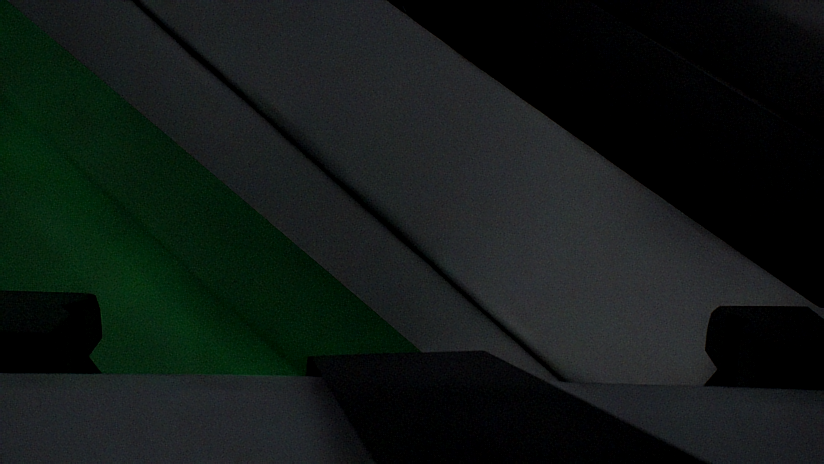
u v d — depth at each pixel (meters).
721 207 0.310
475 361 0.069
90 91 0.147
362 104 0.179
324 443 0.059
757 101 0.251
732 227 0.315
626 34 0.276
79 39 0.204
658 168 0.325
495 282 0.157
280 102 0.184
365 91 0.180
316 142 0.178
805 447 0.061
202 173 0.136
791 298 0.144
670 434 0.062
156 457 0.057
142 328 0.165
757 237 0.307
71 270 0.175
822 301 0.306
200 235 0.131
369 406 0.053
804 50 0.222
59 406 0.064
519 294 0.155
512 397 0.055
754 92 0.249
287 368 0.122
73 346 0.114
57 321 0.108
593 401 0.066
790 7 0.215
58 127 0.146
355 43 0.185
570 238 0.157
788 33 0.222
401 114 0.175
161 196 0.136
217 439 0.060
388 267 0.163
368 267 0.164
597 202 0.158
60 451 0.058
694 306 0.147
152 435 0.060
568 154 0.163
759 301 0.145
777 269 0.313
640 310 0.149
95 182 0.140
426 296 0.159
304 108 0.182
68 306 0.113
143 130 0.142
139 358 0.164
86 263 0.174
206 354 0.157
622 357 0.146
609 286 0.151
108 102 0.146
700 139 0.288
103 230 0.165
